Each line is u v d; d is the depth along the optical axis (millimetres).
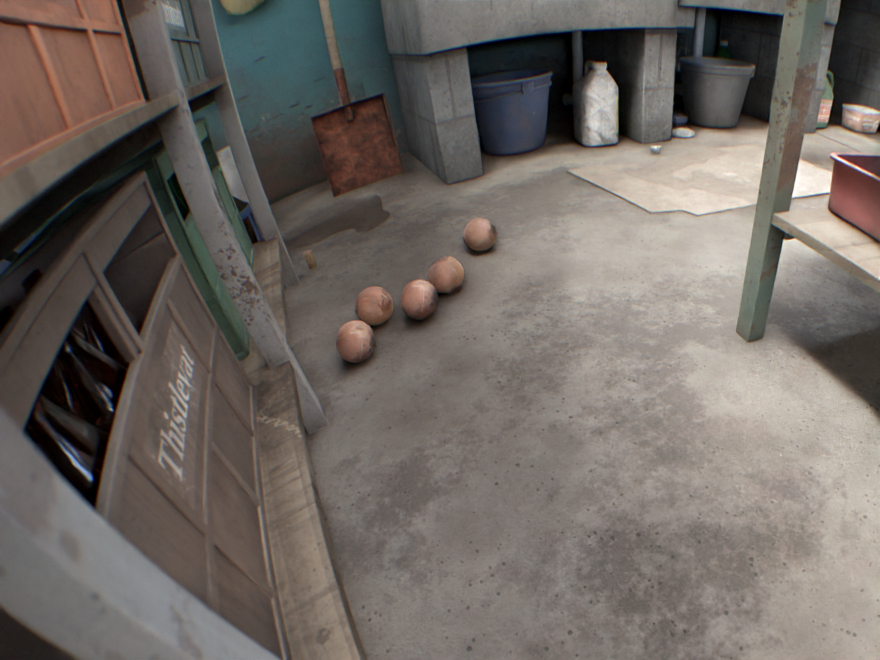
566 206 1133
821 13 387
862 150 1607
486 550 626
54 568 96
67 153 90
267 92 972
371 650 556
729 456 714
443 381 780
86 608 113
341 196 1273
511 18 879
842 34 1598
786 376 808
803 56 438
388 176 1327
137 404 258
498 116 1233
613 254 996
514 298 903
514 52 1335
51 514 96
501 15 859
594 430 729
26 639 158
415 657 555
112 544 129
